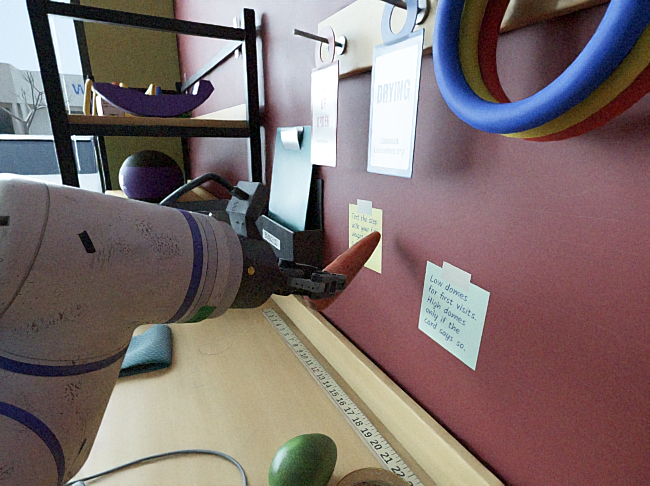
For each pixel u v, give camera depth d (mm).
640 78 239
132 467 517
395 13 468
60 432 250
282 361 757
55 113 818
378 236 551
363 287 652
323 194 749
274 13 864
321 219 762
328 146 592
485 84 337
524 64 349
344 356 686
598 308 317
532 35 340
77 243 239
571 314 337
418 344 535
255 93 986
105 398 306
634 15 203
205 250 308
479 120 291
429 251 491
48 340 249
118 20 830
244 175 1261
